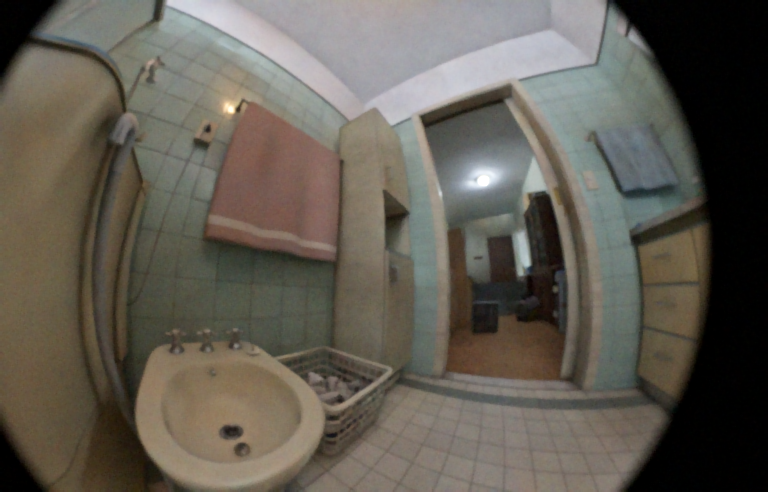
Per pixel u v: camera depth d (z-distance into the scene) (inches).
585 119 13.06
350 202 41.92
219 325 22.79
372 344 31.88
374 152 38.86
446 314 37.29
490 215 173.86
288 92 36.02
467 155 91.54
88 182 4.27
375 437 18.71
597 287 13.98
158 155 17.20
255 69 28.62
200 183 22.29
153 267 17.03
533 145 27.51
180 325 18.67
